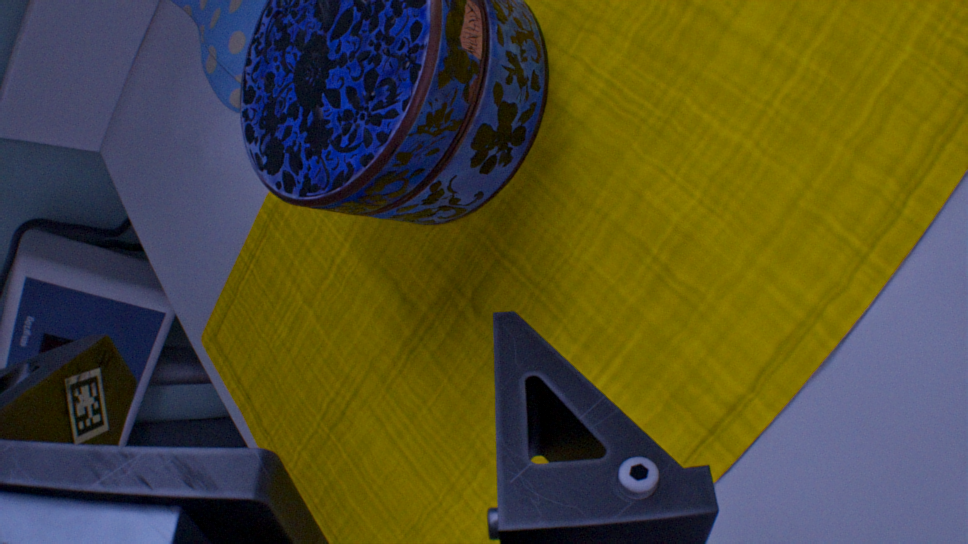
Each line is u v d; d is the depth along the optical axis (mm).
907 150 167
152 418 748
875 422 169
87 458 81
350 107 214
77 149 496
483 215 254
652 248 212
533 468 104
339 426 295
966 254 156
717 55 203
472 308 253
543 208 237
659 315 211
